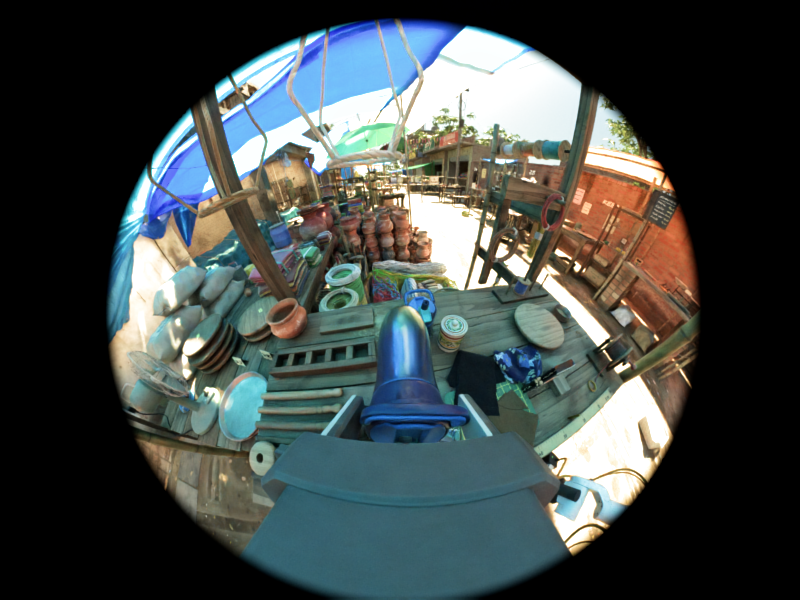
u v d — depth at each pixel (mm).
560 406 311
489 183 785
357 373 436
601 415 713
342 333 539
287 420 330
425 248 2045
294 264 854
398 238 1902
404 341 167
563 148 304
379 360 164
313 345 463
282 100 469
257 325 597
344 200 3637
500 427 301
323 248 1294
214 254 1582
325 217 1735
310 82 412
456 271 2225
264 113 528
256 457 220
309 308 919
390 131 2041
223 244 1819
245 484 526
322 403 372
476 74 566
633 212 843
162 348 303
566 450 643
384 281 1707
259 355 578
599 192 1712
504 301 596
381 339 192
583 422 256
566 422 276
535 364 374
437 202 6732
